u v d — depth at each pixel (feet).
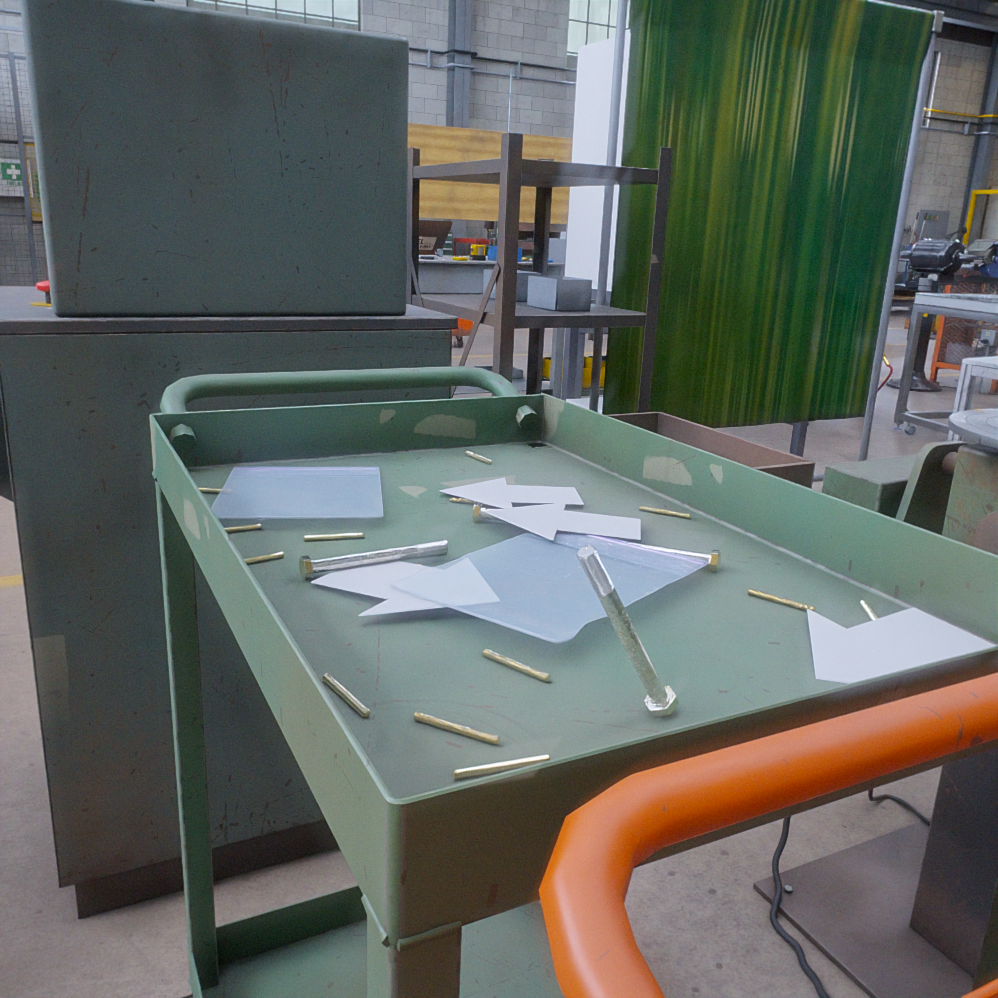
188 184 3.861
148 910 4.678
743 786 1.003
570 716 1.621
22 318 3.702
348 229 4.219
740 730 1.273
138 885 4.697
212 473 3.043
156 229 3.853
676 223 8.650
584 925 0.831
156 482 3.006
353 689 1.682
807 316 9.690
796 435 14.535
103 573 4.116
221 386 3.315
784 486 2.500
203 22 3.720
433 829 1.072
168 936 4.516
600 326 7.199
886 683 1.397
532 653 1.854
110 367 3.890
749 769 1.016
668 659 1.854
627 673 1.788
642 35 7.936
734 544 2.563
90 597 4.119
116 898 4.661
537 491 2.958
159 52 3.679
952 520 4.202
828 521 2.370
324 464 3.215
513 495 2.888
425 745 1.511
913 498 4.444
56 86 3.553
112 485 4.028
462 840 1.097
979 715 1.178
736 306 9.247
